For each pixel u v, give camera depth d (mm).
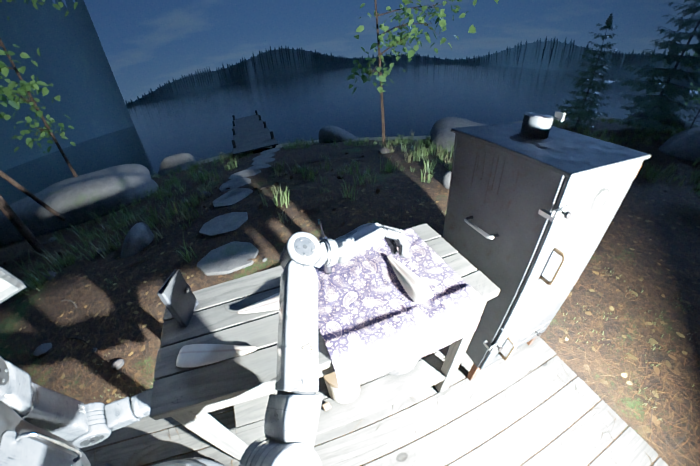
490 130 797
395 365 686
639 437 822
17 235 3266
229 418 1085
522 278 732
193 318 722
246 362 605
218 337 666
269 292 789
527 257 696
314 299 541
